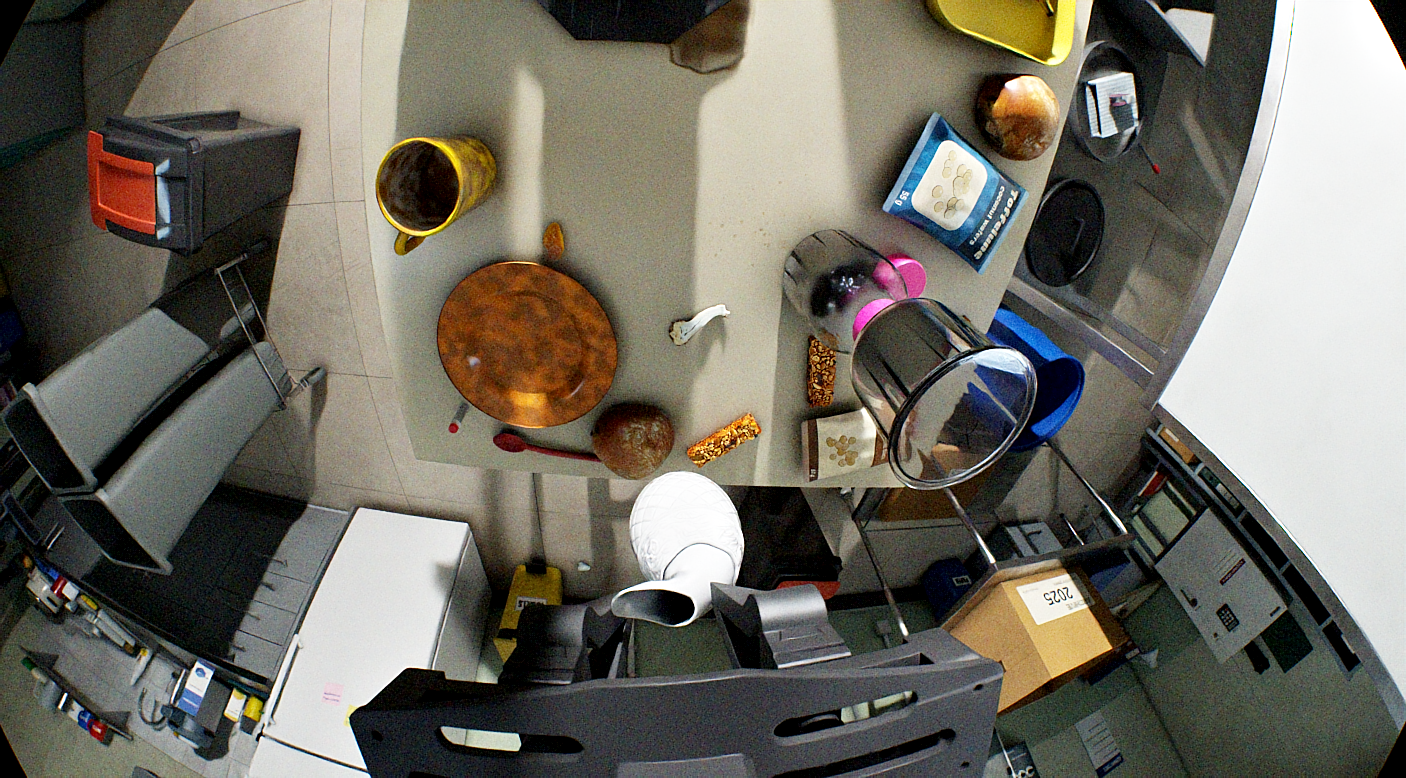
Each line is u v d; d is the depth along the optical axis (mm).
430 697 78
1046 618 790
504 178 370
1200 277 1338
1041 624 776
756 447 599
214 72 587
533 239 409
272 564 1226
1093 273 1007
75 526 762
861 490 1822
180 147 413
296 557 1297
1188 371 437
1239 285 339
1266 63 634
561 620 109
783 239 437
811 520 1539
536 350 476
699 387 533
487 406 497
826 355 509
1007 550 2071
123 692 681
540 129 349
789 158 389
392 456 1464
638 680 71
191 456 660
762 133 373
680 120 360
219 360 934
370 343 1193
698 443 581
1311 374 229
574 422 544
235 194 631
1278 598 882
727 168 391
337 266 1033
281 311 1069
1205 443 400
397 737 63
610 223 410
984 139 380
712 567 201
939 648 89
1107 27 587
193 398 709
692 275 451
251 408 902
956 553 2307
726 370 523
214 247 884
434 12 264
